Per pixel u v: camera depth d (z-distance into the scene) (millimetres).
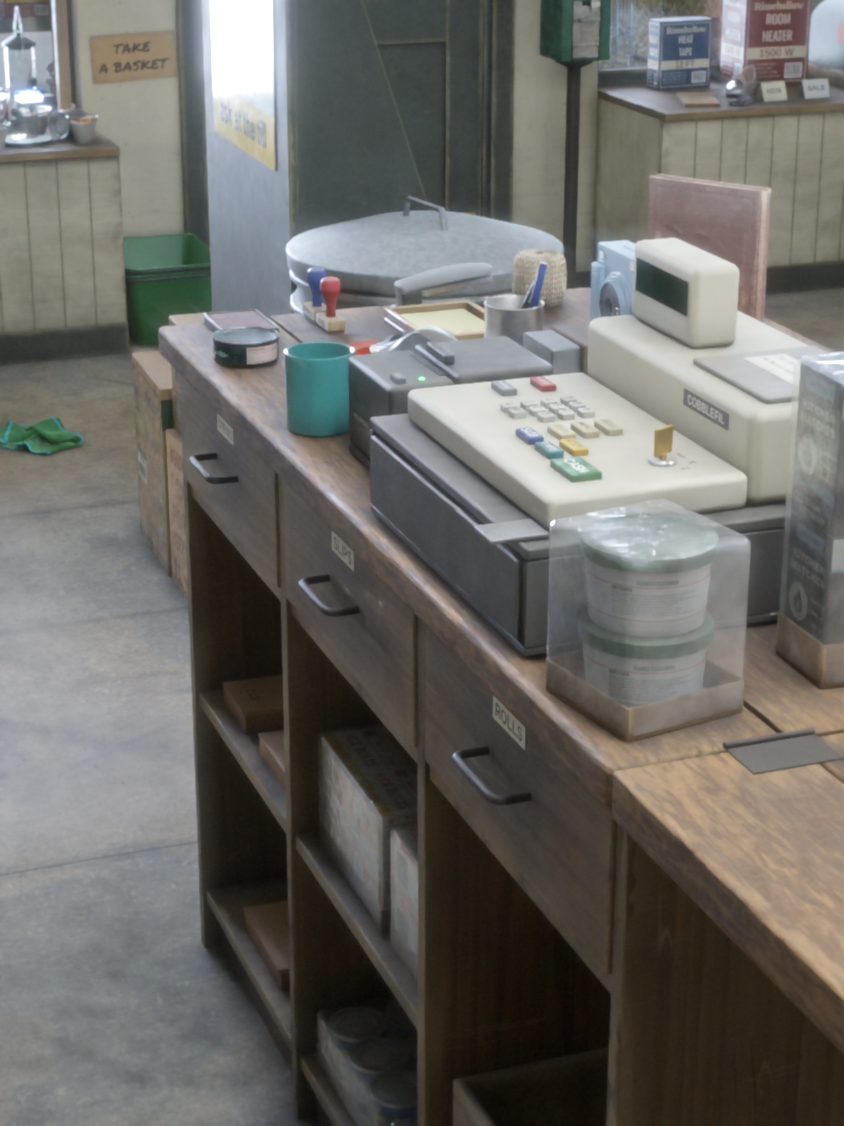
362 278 3816
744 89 7078
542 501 1910
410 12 6920
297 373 2497
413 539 2141
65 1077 2987
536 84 7145
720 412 1999
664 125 6820
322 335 2940
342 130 4203
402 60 6978
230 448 2787
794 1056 1901
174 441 4547
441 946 2301
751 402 1966
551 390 2199
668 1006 1834
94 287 6356
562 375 2255
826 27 7390
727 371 2038
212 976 3229
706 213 2685
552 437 2058
